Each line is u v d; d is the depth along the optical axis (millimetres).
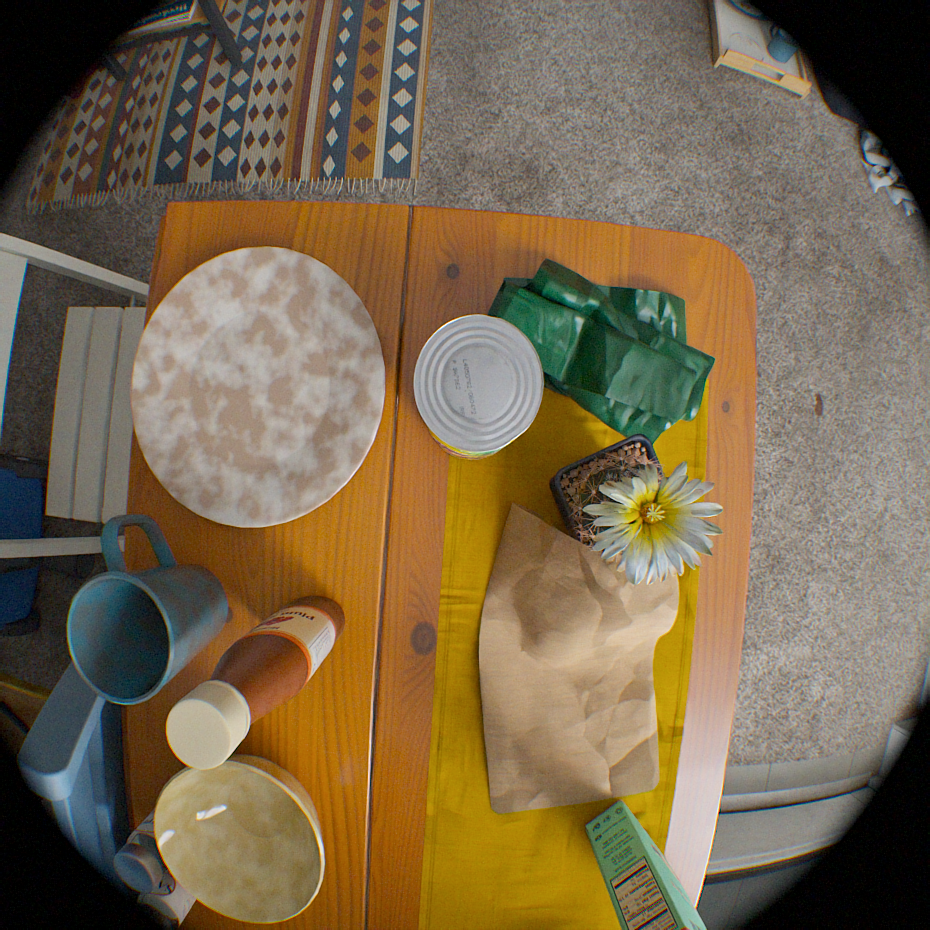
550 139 1130
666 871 287
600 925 348
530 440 363
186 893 327
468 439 262
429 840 352
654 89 1135
